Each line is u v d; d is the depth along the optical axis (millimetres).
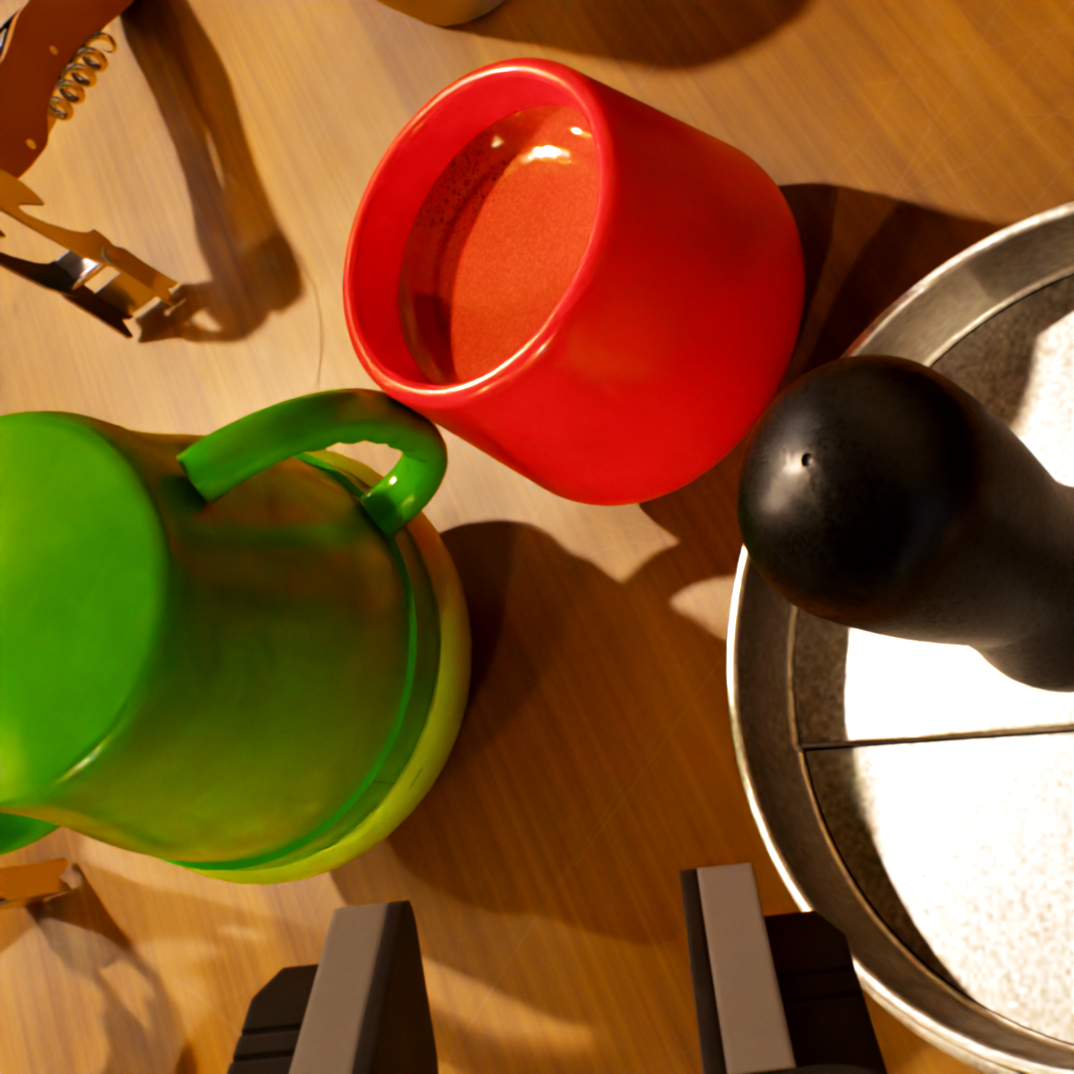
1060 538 197
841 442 180
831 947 153
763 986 141
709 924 152
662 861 303
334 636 291
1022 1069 227
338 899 351
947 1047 241
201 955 373
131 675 258
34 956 410
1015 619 198
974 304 271
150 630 258
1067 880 244
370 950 155
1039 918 245
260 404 405
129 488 264
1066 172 284
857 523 179
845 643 275
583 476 295
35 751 262
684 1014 293
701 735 304
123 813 279
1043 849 247
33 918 414
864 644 273
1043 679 219
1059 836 246
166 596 259
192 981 373
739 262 281
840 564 181
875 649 271
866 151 311
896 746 266
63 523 268
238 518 281
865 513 178
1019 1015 243
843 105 317
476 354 292
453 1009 325
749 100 332
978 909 251
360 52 413
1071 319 264
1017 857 249
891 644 270
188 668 264
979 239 292
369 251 300
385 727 307
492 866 327
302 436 274
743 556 275
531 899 319
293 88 427
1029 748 252
